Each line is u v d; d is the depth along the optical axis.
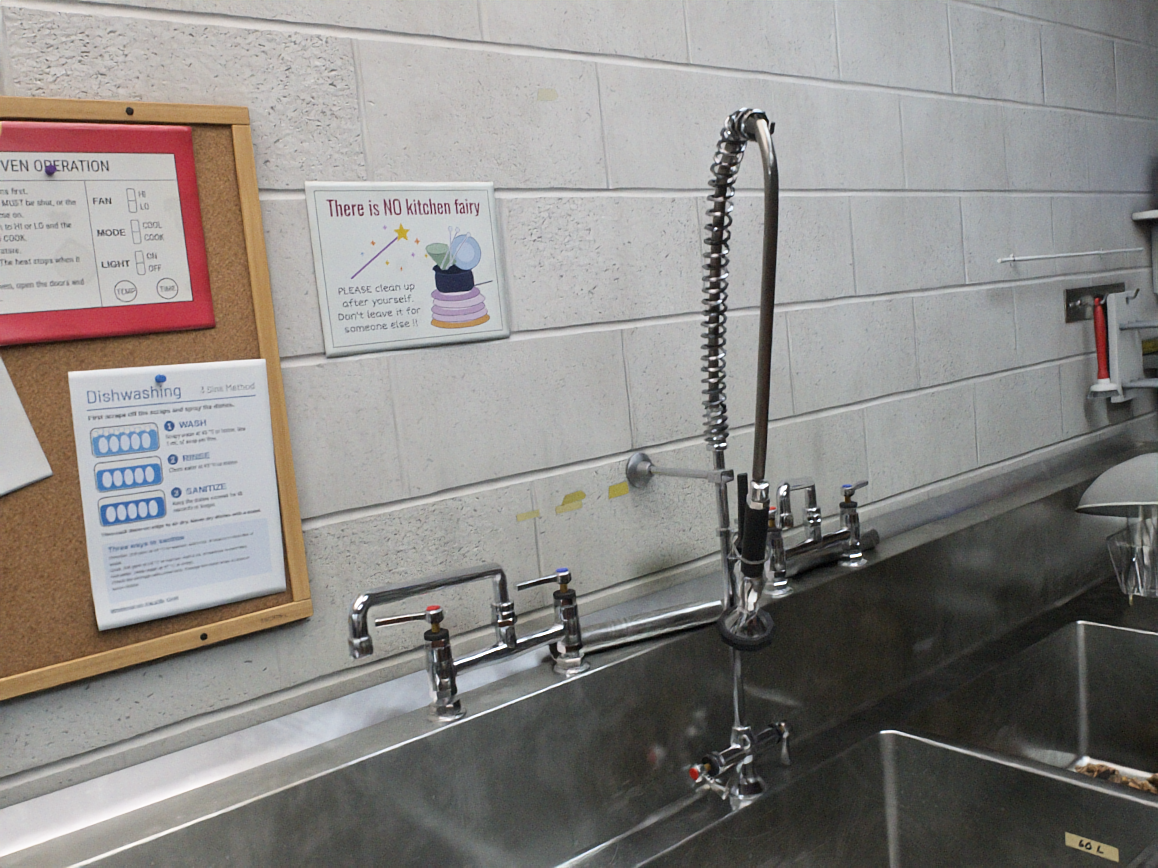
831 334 1.902
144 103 1.112
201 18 1.163
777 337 1.806
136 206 1.113
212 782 1.141
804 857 1.555
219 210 1.172
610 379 1.564
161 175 1.128
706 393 1.440
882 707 1.768
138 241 1.115
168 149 1.130
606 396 1.560
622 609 1.572
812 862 1.568
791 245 1.824
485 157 1.411
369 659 1.318
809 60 1.845
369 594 1.038
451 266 1.378
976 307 2.220
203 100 1.167
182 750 1.164
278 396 1.217
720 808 1.471
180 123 1.140
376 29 1.302
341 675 1.293
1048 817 1.476
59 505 1.073
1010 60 2.292
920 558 1.874
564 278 1.503
